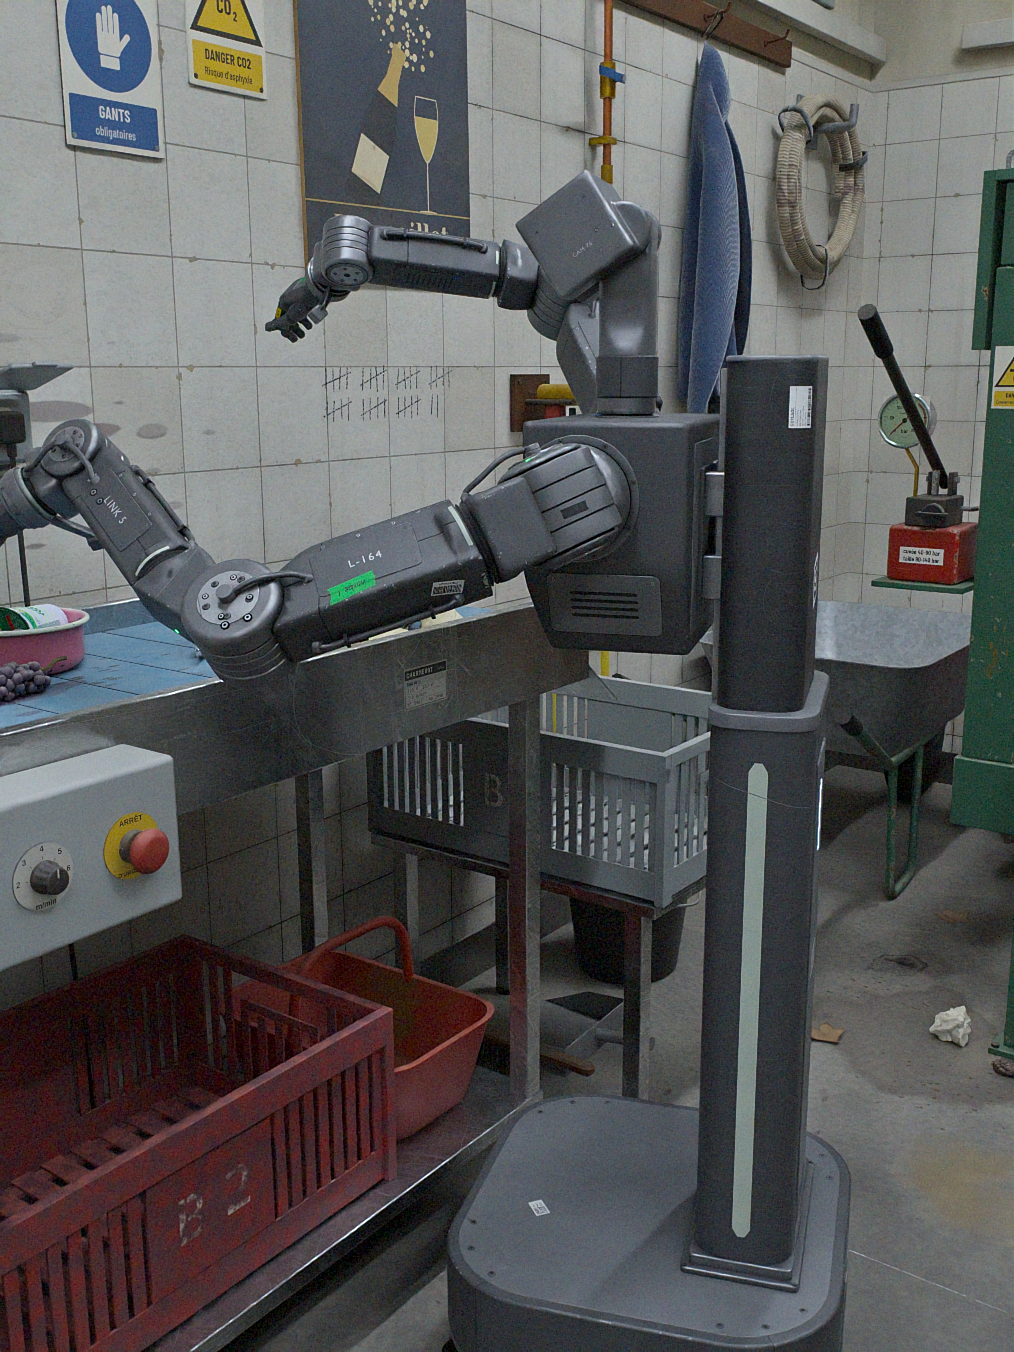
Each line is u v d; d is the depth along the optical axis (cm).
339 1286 182.3
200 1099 192.1
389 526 121.5
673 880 206.0
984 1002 263.2
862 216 383.9
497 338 254.2
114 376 185.8
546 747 210.2
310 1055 158.7
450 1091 189.3
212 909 213.6
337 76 211.3
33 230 173.0
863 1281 182.8
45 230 174.4
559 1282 145.5
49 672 150.8
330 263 169.3
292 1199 160.7
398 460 235.9
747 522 130.0
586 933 271.8
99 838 114.7
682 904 265.9
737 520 130.5
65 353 179.1
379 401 230.0
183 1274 147.2
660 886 202.1
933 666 302.7
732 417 129.0
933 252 376.2
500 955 266.1
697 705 237.0
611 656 302.8
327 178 212.4
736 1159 143.4
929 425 253.5
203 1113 146.3
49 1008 174.0
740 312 317.1
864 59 369.9
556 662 182.3
